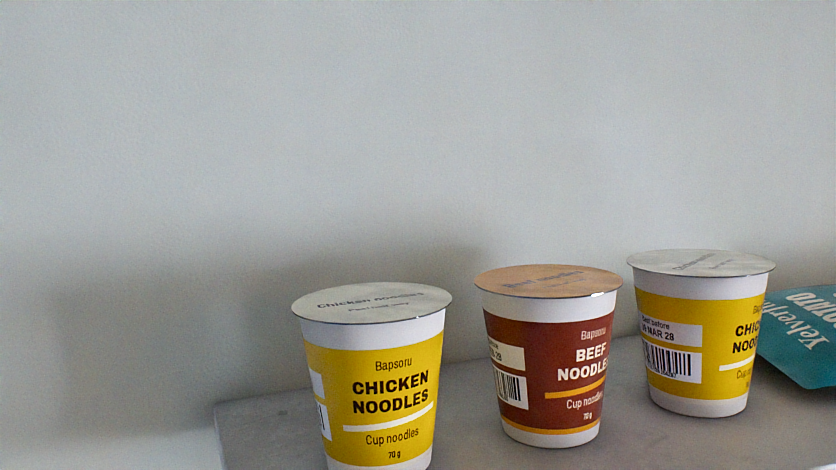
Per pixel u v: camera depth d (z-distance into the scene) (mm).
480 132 626
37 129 513
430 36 600
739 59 707
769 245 749
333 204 590
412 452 435
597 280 481
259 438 506
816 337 567
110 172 532
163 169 544
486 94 624
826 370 538
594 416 478
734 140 718
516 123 637
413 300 445
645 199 692
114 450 557
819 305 607
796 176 749
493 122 629
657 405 538
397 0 587
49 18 508
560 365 457
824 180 762
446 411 537
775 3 713
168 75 537
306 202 582
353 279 604
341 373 416
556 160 655
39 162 516
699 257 542
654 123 685
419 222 617
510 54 627
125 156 534
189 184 551
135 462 563
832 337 563
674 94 688
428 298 448
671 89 686
